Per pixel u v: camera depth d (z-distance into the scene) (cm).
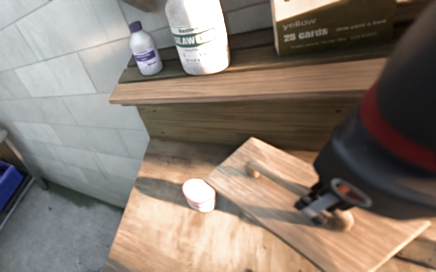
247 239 46.0
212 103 60.0
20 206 206.6
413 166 10.9
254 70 38.0
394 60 10.4
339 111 41.8
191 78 45.0
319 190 19.3
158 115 75.2
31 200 205.0
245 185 33.5
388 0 24.2
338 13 28.1
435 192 10.0
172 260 51.5
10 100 146.2
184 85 44.6
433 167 10.2
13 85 130.1
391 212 11.9
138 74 57.6
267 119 53.0
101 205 161.1
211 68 41.6
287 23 32.6
